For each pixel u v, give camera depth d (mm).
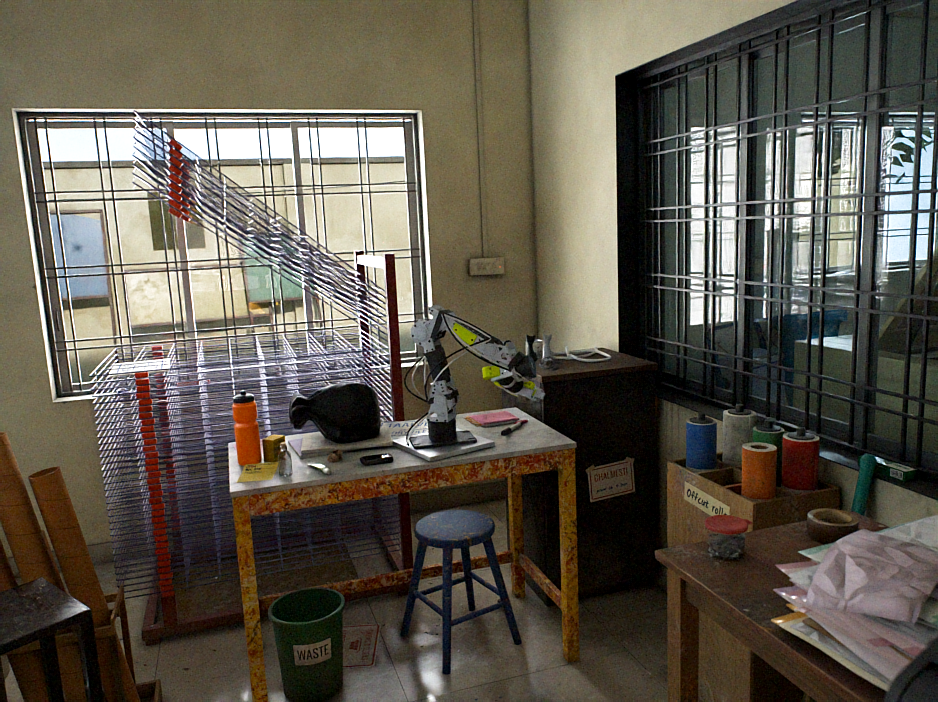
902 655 1088
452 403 2450
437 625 2893
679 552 1663
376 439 2542
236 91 3484
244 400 2361
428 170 3818
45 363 3397
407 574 2931
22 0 3173
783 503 2060
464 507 4100
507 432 2618
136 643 2864
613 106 3138
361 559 3508
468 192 3901
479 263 3934
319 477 2251
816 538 1683
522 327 4105
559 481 2534
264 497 2197
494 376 2367
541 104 3815
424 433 2617
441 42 3747
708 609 1556
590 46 3276
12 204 3268
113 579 3415
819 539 1676
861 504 2010
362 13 3609
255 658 2256
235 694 2517
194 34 3395
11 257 3295
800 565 1356
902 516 1942
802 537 1711
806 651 1267
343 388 2512
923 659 553
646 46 2862
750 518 2043
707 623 2286
